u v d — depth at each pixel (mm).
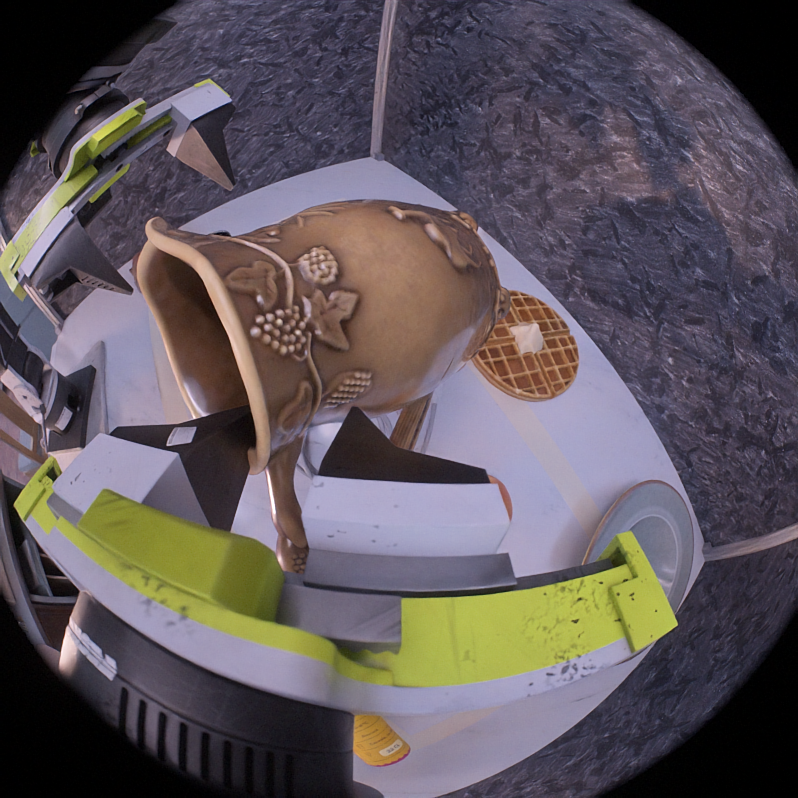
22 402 140
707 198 142
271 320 81
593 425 369
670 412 337
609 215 288
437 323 126
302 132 462
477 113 338
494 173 406
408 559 53
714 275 190
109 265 83
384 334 113
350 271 104
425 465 69
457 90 325
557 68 173
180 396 328
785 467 120
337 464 66
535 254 445
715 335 222
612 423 374
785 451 123
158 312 101
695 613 195
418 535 51
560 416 370
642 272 291
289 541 104
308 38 232
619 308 356
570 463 344
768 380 150
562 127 251
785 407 123
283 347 84
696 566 277
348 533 50
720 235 154
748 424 196
